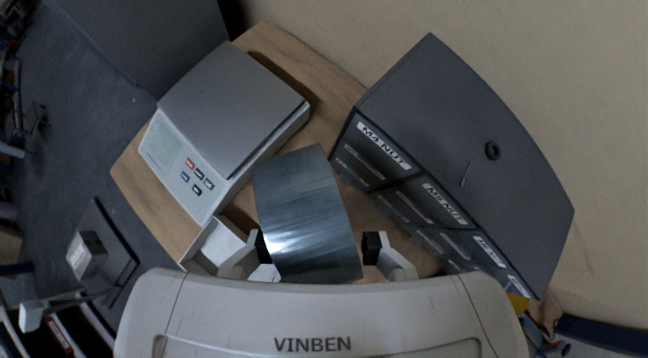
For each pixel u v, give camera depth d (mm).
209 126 400
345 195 510
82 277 917
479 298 90
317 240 127
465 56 315
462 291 95
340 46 529
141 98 1390
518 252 247
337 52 557
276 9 547
